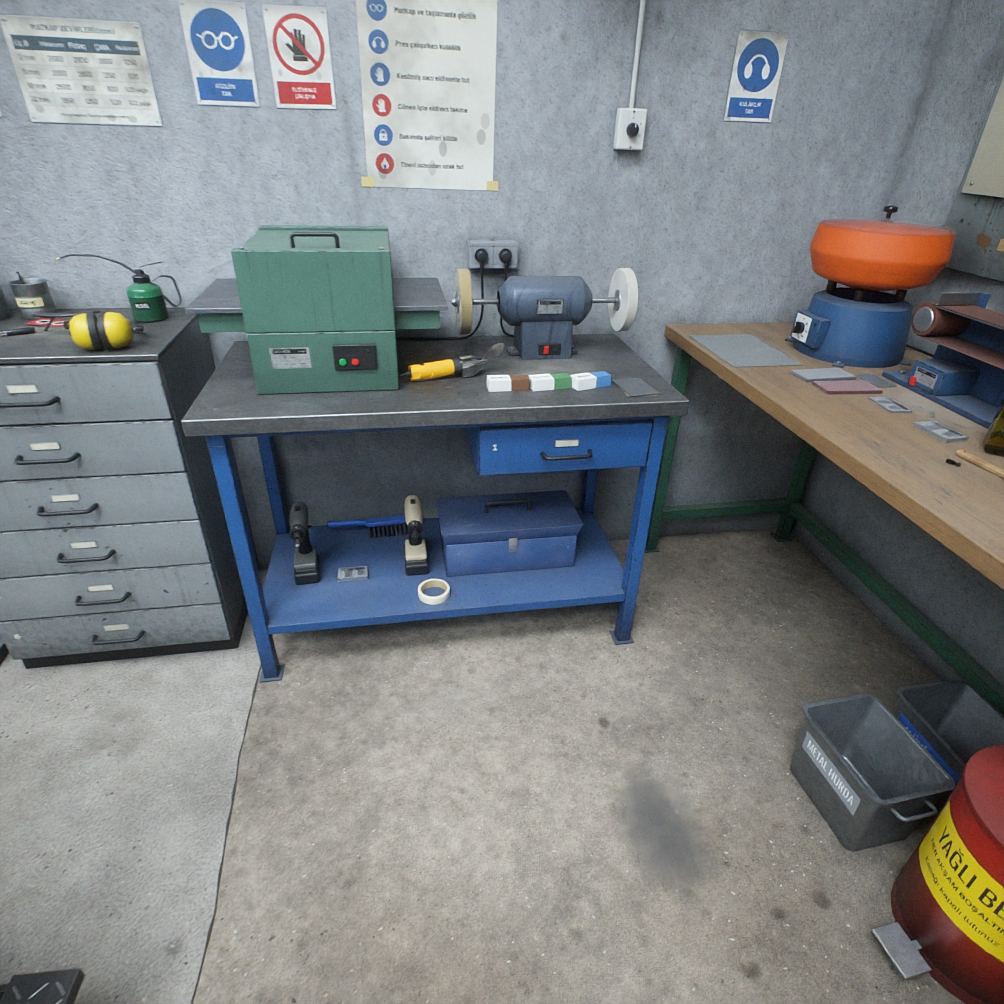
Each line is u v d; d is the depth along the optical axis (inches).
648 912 52.53
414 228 71.42
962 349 57.95
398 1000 46.72
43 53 58.14
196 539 67.14
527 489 92.28
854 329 67.75
